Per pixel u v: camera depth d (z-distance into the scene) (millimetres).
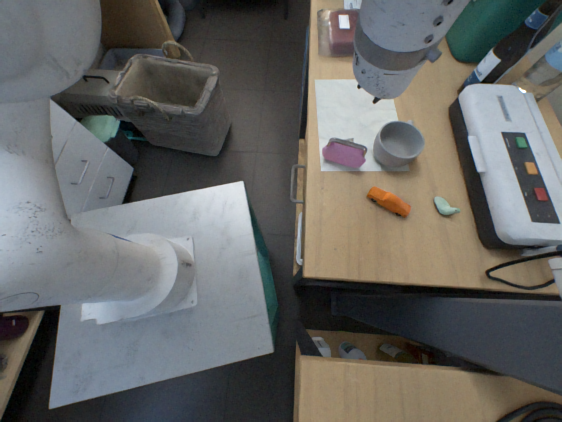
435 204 491
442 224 475
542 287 425
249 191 1497
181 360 358
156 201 456
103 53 1848
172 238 429
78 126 1069
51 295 184
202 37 2048
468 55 620
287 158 1587
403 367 386
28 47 65
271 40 2030
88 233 225
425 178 514
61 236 185
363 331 1201
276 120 1707
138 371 353
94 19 75
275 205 1460
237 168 1560
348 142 456
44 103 193
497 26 548
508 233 397
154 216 445
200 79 1376
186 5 2199
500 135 459
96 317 313
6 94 74
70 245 189
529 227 390
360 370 383
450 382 377
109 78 1470
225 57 1954
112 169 1290
